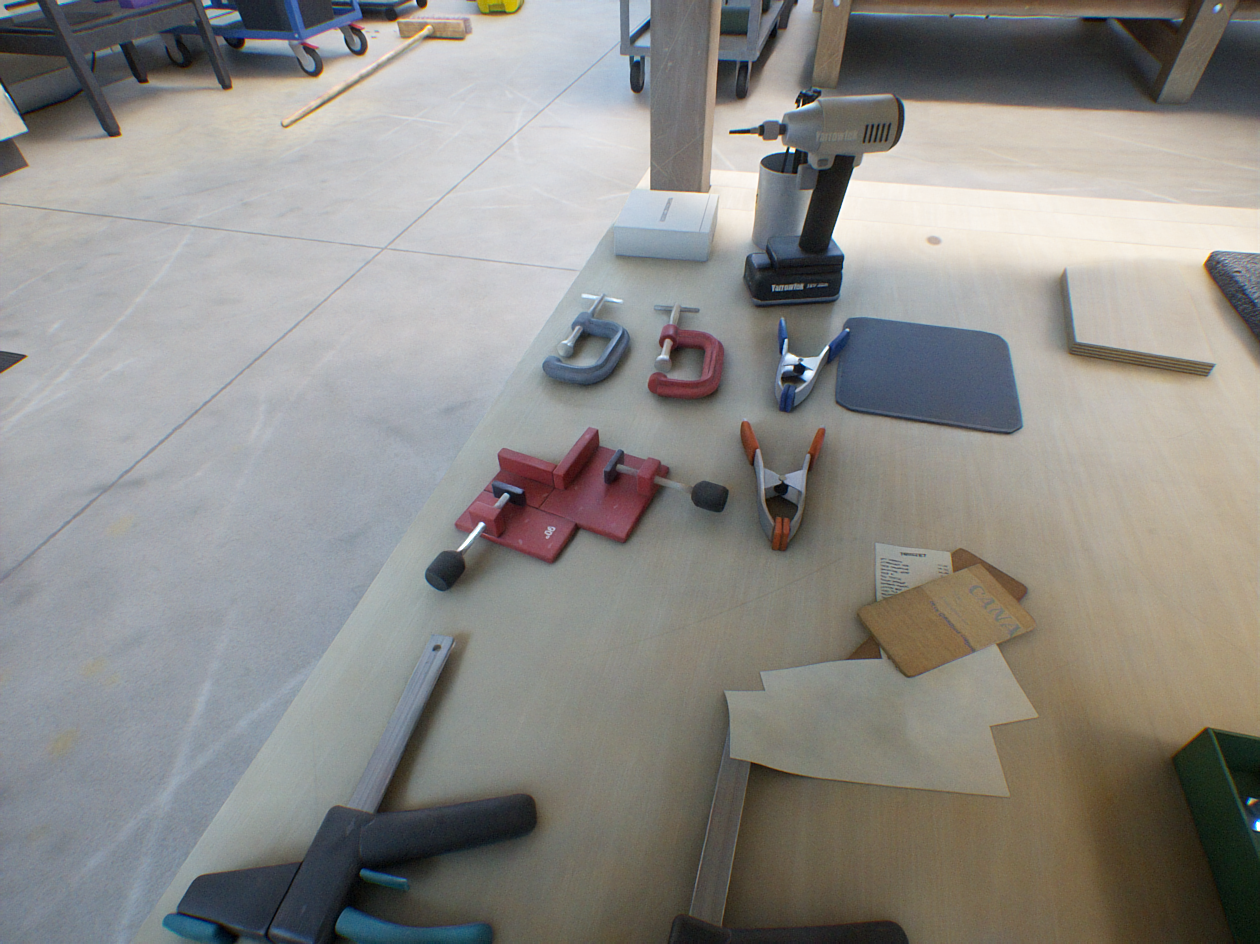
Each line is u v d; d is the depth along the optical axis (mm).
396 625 570
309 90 2574
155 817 696
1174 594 576
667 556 616
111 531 980
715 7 1002
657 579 598
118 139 2209
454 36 3096
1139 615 562
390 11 3393
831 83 2433
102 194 1882
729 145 2059
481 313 1391
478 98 2459
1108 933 406
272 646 837
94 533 978
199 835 683
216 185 1914
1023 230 1070
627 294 956
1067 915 412
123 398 1209
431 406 1173
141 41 2772
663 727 501
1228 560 600
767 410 764
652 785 472
